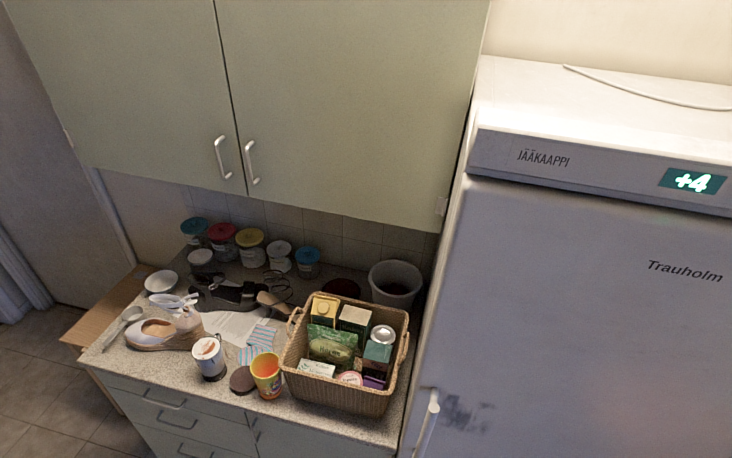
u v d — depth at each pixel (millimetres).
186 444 1463
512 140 456
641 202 475
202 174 970
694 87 848
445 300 631
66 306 2401
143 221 1649
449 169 804
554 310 590
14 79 1413
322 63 730
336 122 798
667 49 863
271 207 1421
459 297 619
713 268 485
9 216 1958
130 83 855
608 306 561
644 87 827
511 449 880
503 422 818
